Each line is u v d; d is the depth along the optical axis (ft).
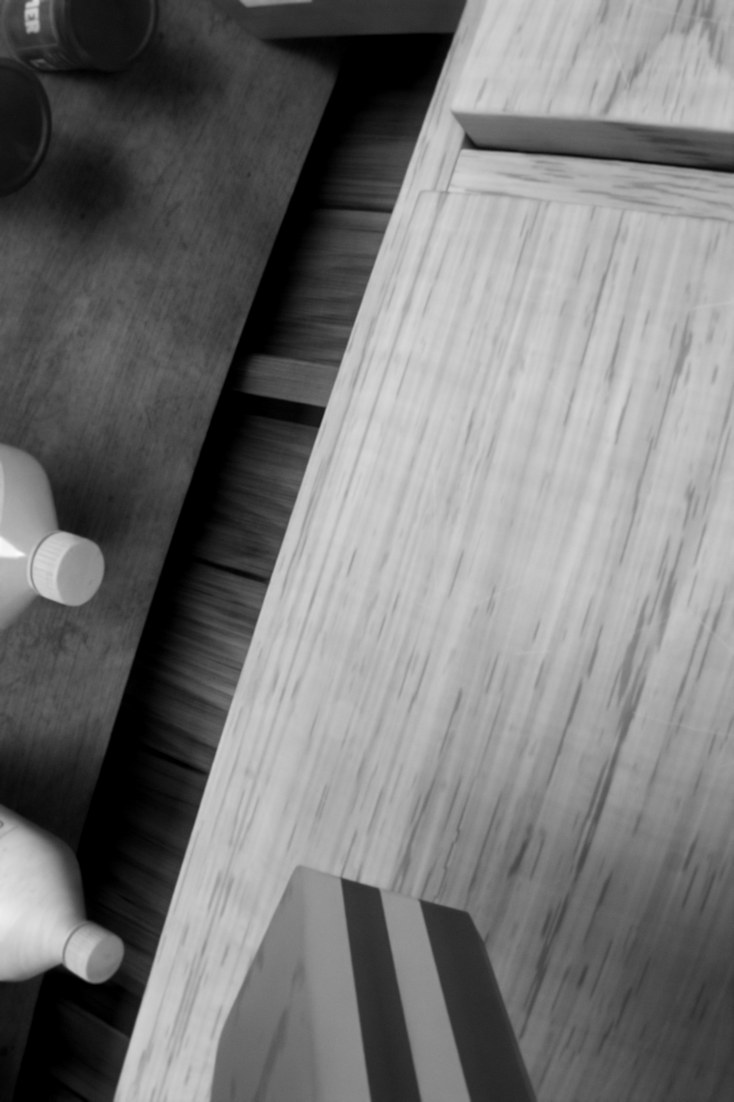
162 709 3.398
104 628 2.773
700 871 0.556
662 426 0.622
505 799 0.616
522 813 0.609
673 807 0.571
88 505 2.629
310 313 3.477
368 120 3.561
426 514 0.679
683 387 0.621
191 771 3.306
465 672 0.644
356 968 0.212
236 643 3.325
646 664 0.596
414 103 3.490
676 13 0.676
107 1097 3.179
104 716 2.841
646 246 0.651
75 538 1.580
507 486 0.659
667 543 0.606
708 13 0.665
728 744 0.565
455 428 0.683
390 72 3.571
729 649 0.577
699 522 0.600
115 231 2.485
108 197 2.437
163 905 3.240
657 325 0.637
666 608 0.598
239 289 2.923
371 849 0.646
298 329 3.484
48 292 2.359
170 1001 0.684
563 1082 0.559
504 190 0.760
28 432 2.410
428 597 0.666
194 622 3.414
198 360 2.852
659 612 0.599
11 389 2.337
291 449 3.391
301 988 0.203
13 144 1.905
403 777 0.647
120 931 3.292
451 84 0.804
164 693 3.408
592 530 0.628
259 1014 0.231
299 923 0.226
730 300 0.618
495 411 0.673
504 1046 0.201
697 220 0.639
